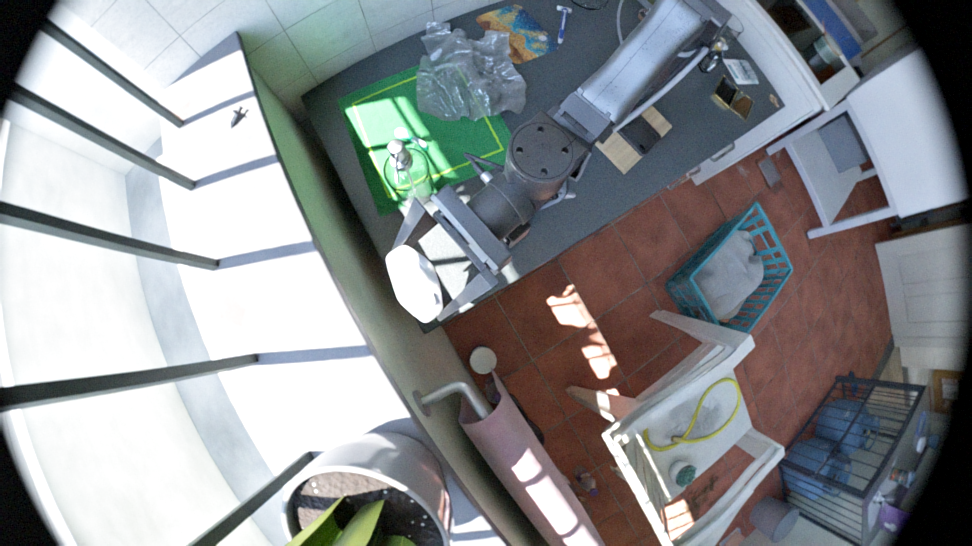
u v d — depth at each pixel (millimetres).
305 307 386
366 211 679
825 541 840
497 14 732
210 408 1555
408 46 720
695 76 727
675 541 799
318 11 517
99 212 1333
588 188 688
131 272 1539
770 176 1604
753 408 1465
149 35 300
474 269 670
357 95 704
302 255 392
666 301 1519
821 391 1468
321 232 526
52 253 861
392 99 703
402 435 363
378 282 754
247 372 377
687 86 722
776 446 808
